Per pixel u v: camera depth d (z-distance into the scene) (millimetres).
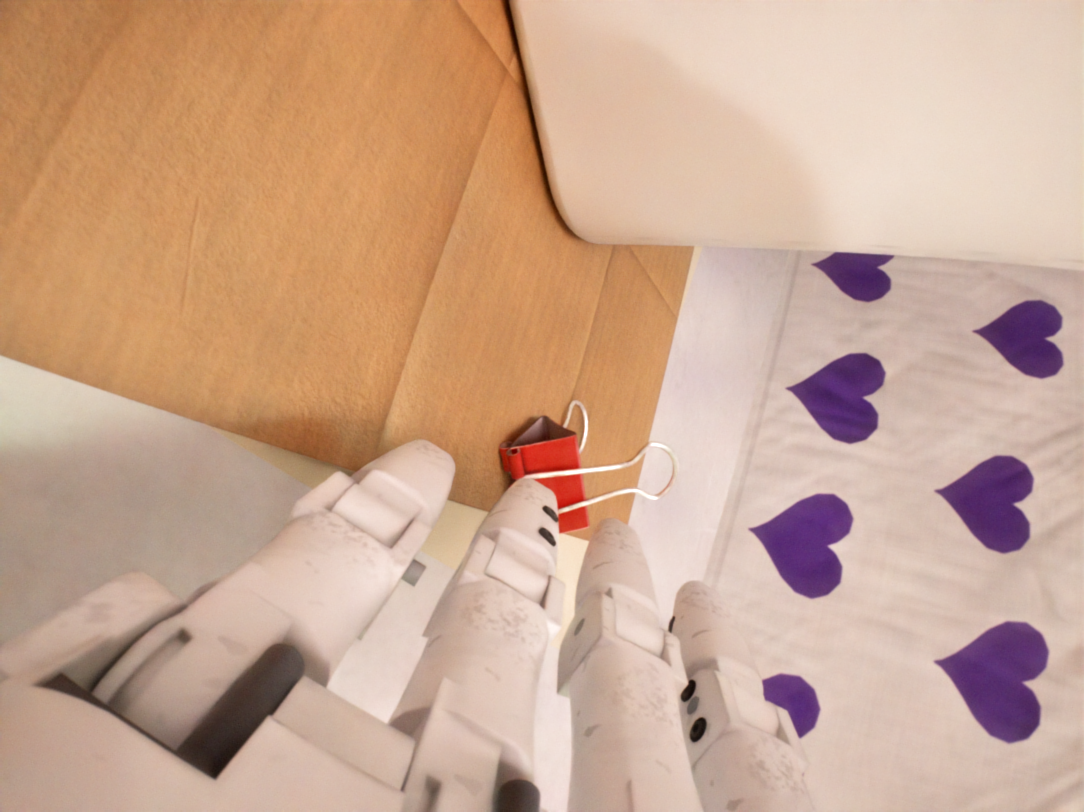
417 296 131
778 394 436
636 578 101
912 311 423
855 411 406
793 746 79
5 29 61
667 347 264
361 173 113
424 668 57
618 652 76
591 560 107
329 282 111
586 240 179
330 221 109
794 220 135
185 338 89
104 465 85
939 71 100
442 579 160
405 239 126
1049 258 114
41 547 78
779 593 369
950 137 106
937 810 279
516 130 152
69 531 81
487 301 152
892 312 430
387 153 118
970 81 98
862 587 351
